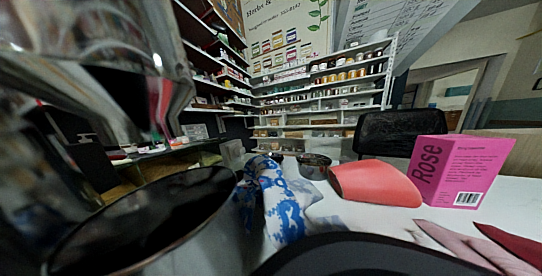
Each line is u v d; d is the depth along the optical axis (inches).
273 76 64.24
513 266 3.75
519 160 27.88
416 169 7.60
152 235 3.53
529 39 52.31
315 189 8.46
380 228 5.96
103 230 2.48
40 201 2.54
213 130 50.31
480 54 59.69
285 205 5.87
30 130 2.68
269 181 7.96
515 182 8.61
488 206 6.78
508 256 4.15
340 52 45.47
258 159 12.16
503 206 6.71
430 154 6.80
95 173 4.69
